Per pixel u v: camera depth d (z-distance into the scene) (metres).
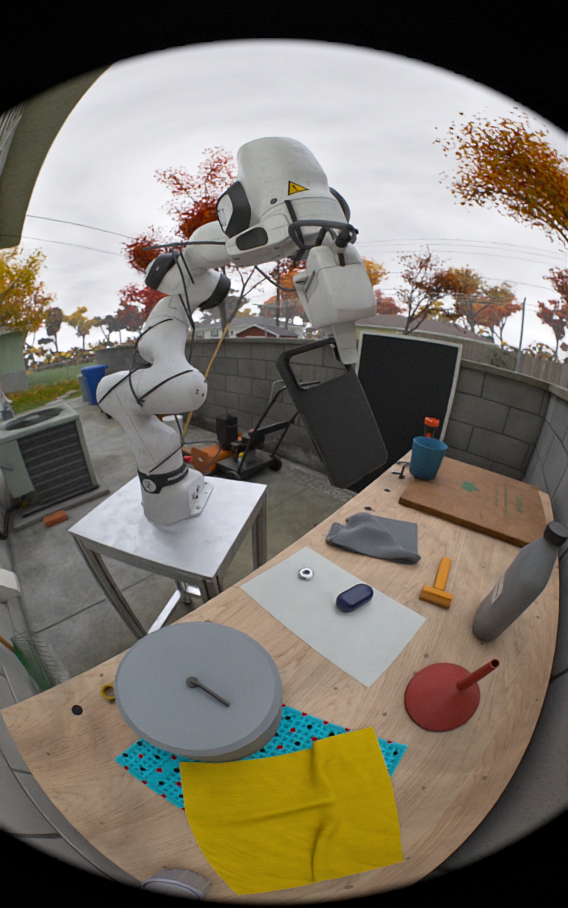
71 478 2.012
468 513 0.616
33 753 0.126
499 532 0.542
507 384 1.311
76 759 0.148
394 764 0.174
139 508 0.734
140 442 0.588
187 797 0.137
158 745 0.140
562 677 0.198
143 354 0.586
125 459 2.860
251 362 2.695
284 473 2.611
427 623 0.378
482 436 1.550
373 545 0.553
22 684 0.527
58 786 0.093
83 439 1.982
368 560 0.524
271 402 1.750
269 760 0.198
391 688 0.284
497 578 0.441
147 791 0.135
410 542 0.563
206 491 0.805
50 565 1.435
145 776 0.155
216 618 0.406
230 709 0.181
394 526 0.616
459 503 0.658
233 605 0.431
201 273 0.533
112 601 0.786
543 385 1.126
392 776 0.158
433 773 0.145
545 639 0.282
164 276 0.518
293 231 0.164
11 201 1.580
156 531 0.651
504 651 0.293
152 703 0.177
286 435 2.760
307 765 0.189
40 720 0.183
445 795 0.104
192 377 0.537
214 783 0.162
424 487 0.735
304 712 0.264
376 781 0.154
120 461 2.815
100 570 0.706
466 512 0.621
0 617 0.740
